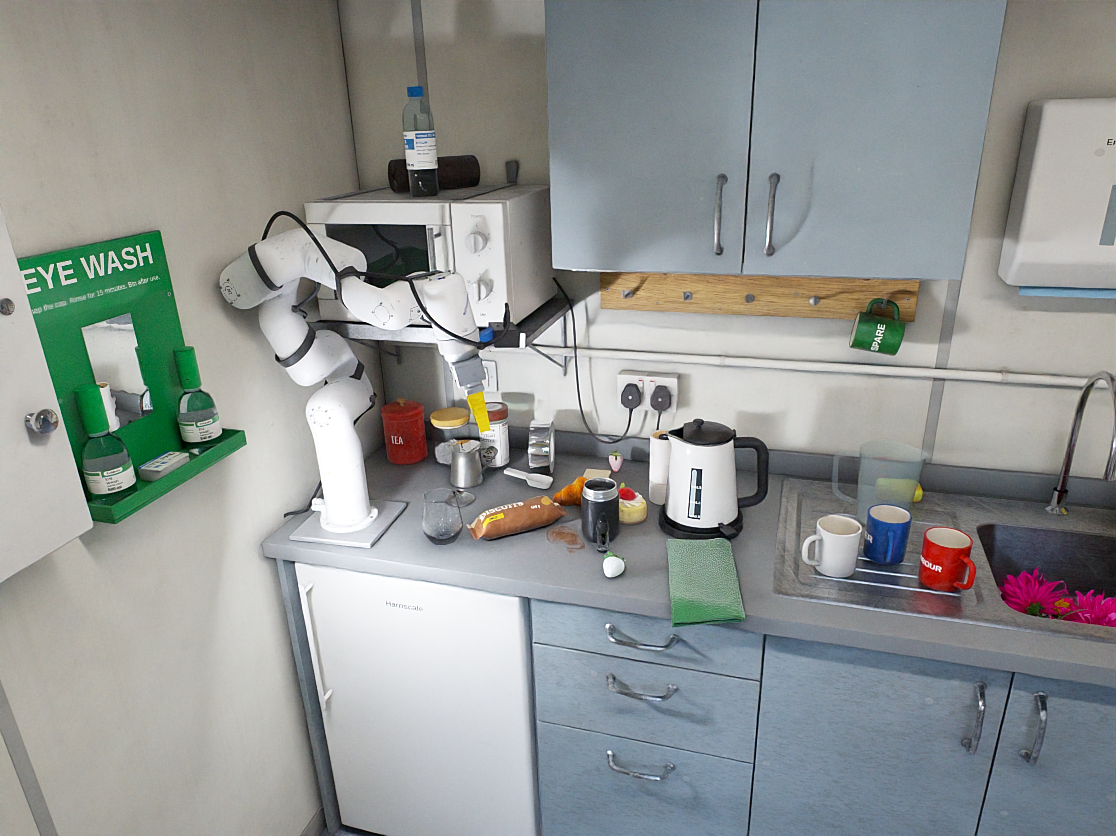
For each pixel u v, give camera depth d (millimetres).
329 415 1612
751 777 1588
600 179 1511
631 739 1647
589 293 1920
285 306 1585
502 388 2089
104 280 1272
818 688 1463
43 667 1241
